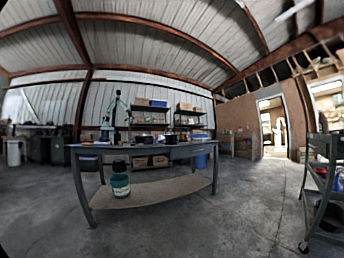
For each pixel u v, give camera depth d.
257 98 2.271
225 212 0.633
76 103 1.739
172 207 0.827
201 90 4.277
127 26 1.207
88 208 0.366
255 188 0.868
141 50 2.090
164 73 3.226
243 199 0.747
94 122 2.054
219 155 3.521
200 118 3.993
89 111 1.981
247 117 2.700
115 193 0.640
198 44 1.901
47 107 1.088
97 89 2.134
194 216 0.661
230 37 1.619
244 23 1.053
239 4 0.579
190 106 2.984
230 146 3.009
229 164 2.210
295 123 1.178
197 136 2.244
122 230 0.404
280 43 1.082
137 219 0.580
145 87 2.998
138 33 1.492
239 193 0.891
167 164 2.358
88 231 0.251
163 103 2.551
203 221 0.576
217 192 1.053
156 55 2.395
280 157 1.618
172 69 3.174
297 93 1.039
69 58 1.202
